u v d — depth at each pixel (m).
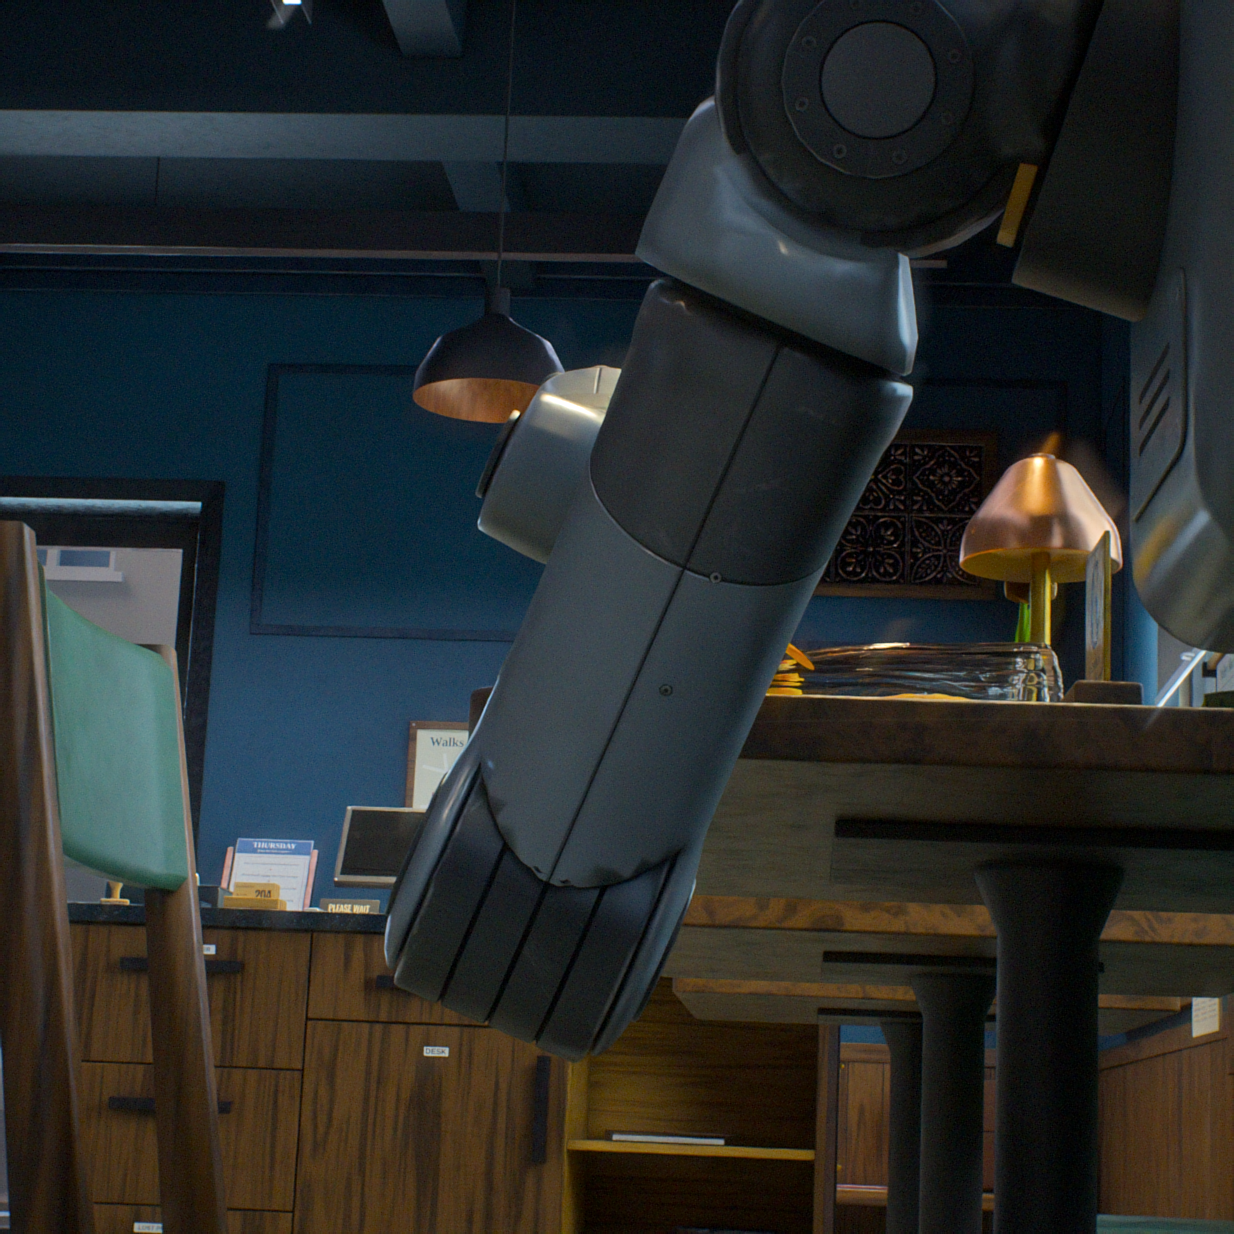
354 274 7.507
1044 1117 1.486
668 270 0.779
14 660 1.411
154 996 1.724
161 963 1.729
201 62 5.926
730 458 0.783
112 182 7.216
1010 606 7.200
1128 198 0.740
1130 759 1.204
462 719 7.246
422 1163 4.957
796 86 0.753
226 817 7.238
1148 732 1.206
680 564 0.796
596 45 5.865
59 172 7.156
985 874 1.526
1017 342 7.351
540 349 5.467
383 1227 4.938
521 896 0.832
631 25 5.869
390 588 7.337
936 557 7.238
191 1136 1.701
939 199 0.756
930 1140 2.462
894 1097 3.443
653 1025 5.497
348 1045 5.012
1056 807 1.339
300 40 5.919
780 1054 5.466
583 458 1.154
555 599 0.822
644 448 0.795
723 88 0.769
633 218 6.315
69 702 1.552
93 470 7.471
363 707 7.273
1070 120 0.734
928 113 0.748
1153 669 6.483
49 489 7.462
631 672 0.808
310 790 7.236
